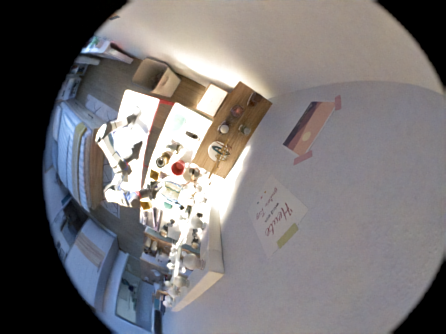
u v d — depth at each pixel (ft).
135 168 2.915
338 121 0.642
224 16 0.521
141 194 1.914
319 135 0.748
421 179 0.172
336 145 0.604
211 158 1.903
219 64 1.672
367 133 0.448
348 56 0.428
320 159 0.671
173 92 4.195
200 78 3.282
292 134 1.015
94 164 3.273
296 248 0.547
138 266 7.488
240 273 0.769
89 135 2.362
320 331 0.192
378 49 0.210
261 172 1.192
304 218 0.598
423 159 0.170
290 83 1.254
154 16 0.385
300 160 0.805
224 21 0.591
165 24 0.623
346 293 0.246
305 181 0.704
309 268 0.435
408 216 0.191
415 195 0.186
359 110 0.518
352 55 0.397
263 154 1.324
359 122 0.504
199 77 3.200
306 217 0.591
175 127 2.738
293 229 0.614
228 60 1.407
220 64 1.657
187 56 1.725
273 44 0.735
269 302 0.466
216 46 1.101
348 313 0.180
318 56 0.610
